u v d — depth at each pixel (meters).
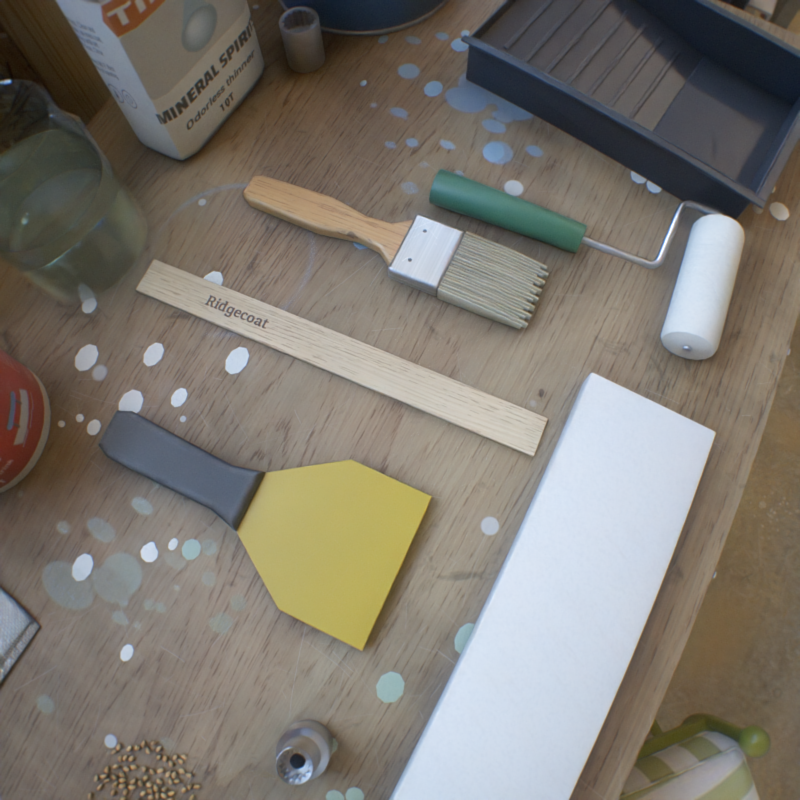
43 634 0.348
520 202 0.400
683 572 0.355
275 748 0.330
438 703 0.331
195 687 0.340
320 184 0.435
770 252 0.416
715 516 0.364
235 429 0.384
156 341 0.402
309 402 0.388
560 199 0.429
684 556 0.358
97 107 0.551
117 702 0.337
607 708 0.317
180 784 0.324
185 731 0.333
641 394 0.387
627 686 0.337
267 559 0.352
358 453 0.379
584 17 0.452
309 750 0.296
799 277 0.410
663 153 0.402
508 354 0.396
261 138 0.448
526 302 0.394
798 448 1.181
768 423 1.196
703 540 0.360
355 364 0.391
